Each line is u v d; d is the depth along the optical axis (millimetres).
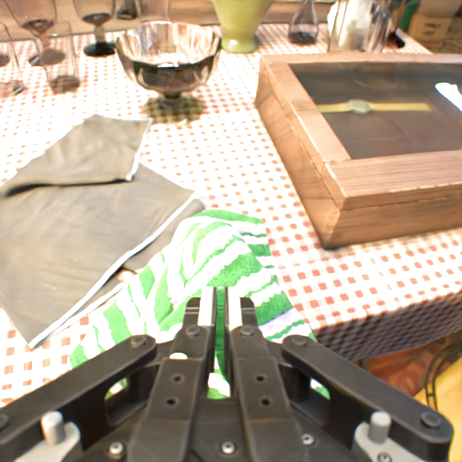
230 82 603
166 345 131
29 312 309
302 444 77
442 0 2559
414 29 2719
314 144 372
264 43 719
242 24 635
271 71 470
